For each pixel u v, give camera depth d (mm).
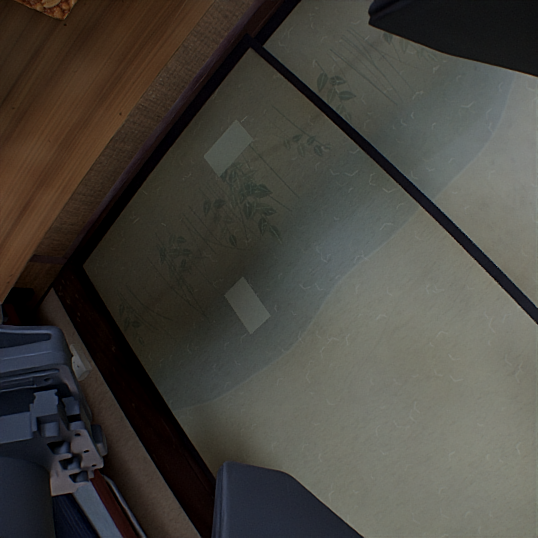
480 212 1011
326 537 73
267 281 1203
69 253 1504
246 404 1205
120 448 1381
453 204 1039
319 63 1217
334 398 1099
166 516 1287
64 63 280
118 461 1382
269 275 1201
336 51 1197
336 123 1144
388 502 1019
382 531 1019
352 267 1102
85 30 273
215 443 1240
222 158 1293
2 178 312
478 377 956
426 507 980
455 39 54
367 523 1037
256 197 1235
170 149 1382
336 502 1075
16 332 183
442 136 1060
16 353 176
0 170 306
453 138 1048
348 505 1061
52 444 197
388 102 1124
